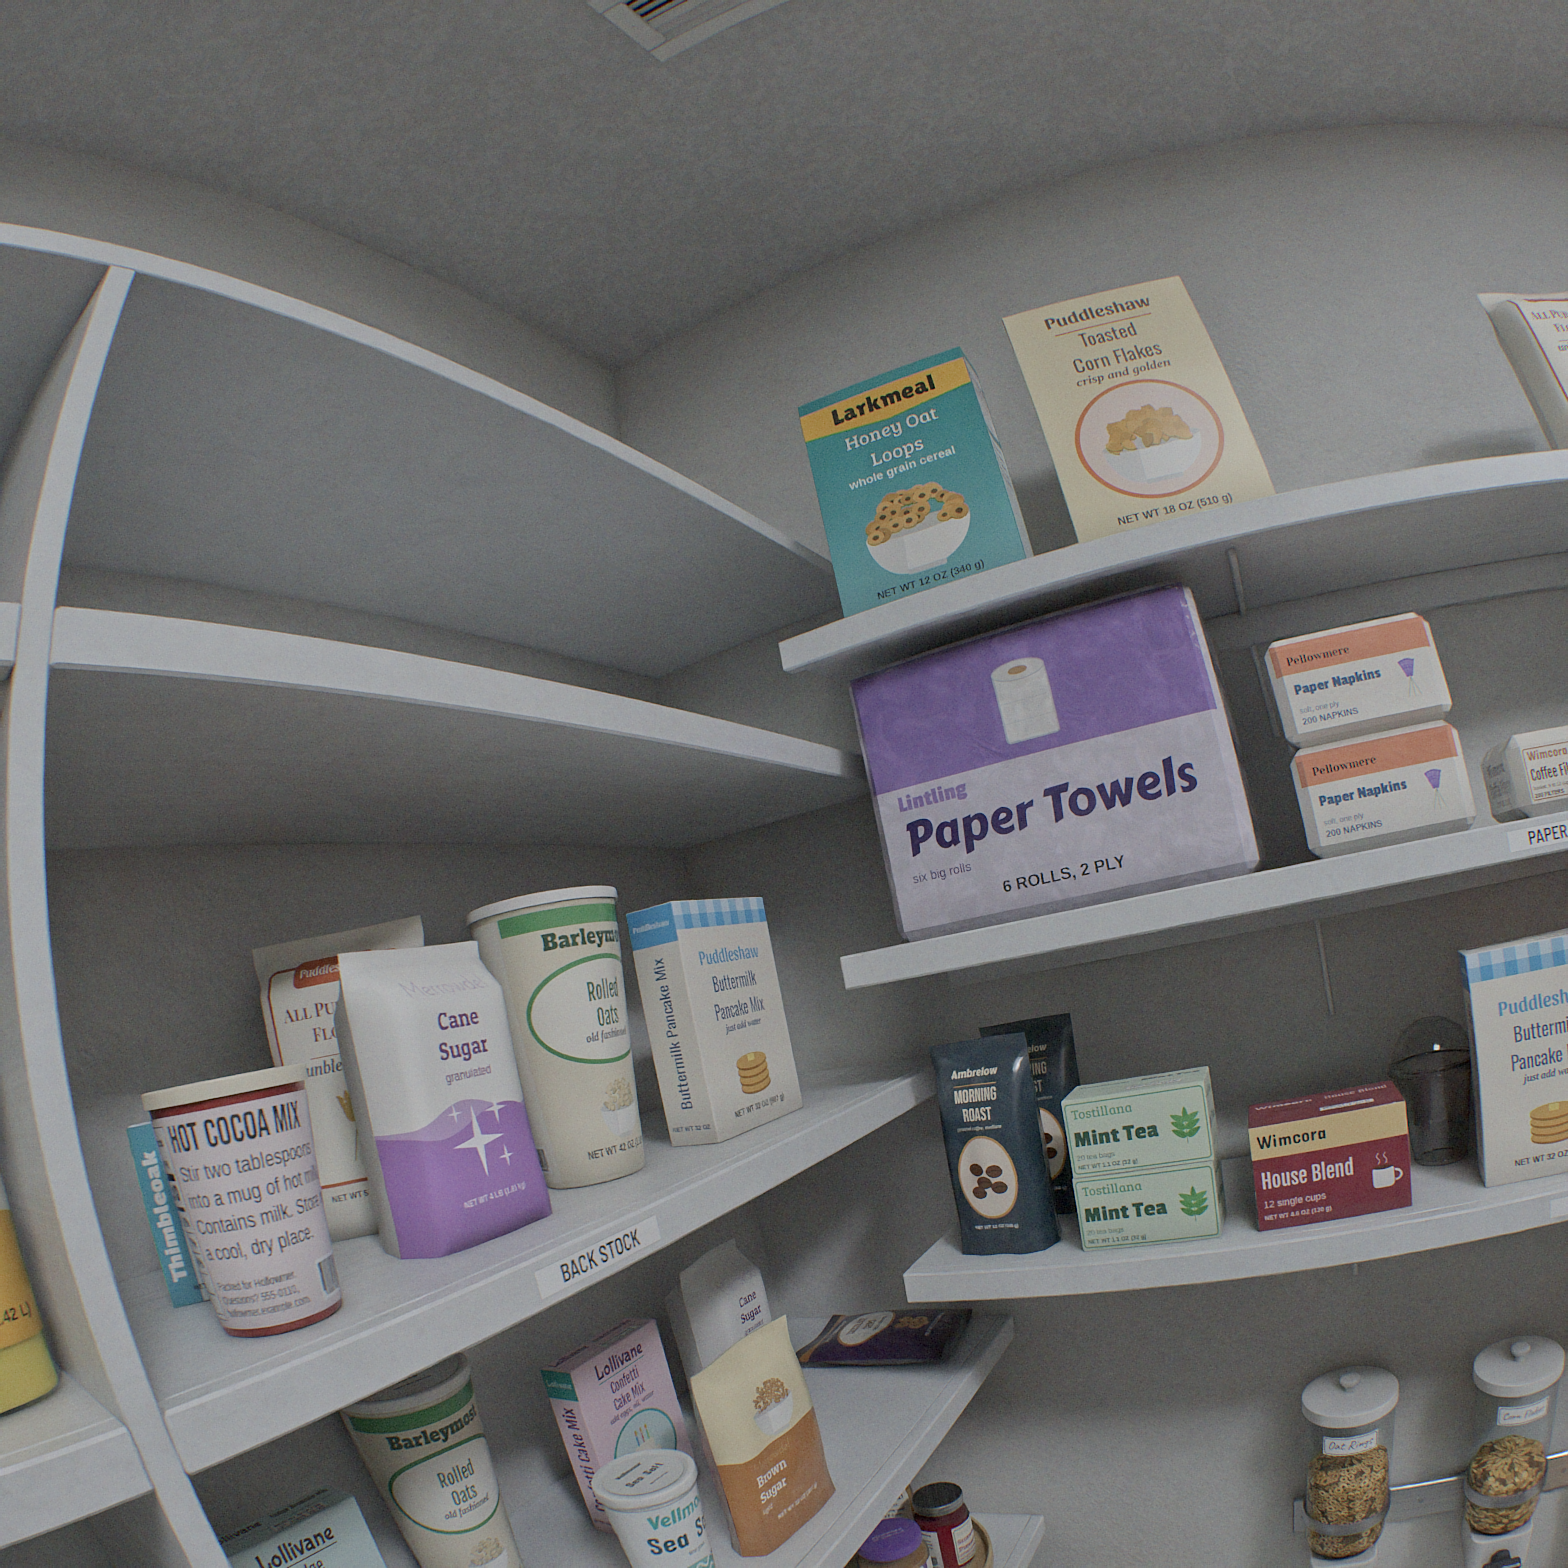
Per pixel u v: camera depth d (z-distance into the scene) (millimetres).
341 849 812
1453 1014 907
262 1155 396
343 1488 654
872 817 1204
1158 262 944
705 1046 821
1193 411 742
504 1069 601
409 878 887
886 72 738
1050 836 852
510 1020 703
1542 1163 660
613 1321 1028
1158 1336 1089
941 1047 947
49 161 341
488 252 943
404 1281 482
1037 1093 993
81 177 398
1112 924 788
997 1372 1190
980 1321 1173
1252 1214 829
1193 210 906
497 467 676
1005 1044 917
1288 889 719
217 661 369
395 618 900
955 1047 942
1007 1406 1187
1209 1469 1064
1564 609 790
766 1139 790
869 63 718
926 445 857
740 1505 705
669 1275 1136
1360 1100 761
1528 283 707
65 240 227
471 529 766
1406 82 615
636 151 822
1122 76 737
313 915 773
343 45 459
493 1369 854
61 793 439
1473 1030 699
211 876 675
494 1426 833
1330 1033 976
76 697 338
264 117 513
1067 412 789
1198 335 727
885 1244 1248
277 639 403
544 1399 903
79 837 529
